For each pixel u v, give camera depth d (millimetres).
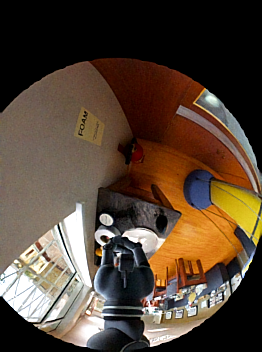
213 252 1070
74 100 92
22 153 73
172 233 1255
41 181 139
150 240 464
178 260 1389
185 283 808
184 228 1152
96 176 378
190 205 903
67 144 165
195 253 1252
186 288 745
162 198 537
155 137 644
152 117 330
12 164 62
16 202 90
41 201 153
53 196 186
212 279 847
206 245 1096
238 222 205
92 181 360
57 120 100
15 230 90
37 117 56
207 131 169
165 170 952
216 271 900
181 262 1262
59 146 147
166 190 1046
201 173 663
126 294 78
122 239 220
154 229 430
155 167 979
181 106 157
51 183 168
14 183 78
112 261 161
